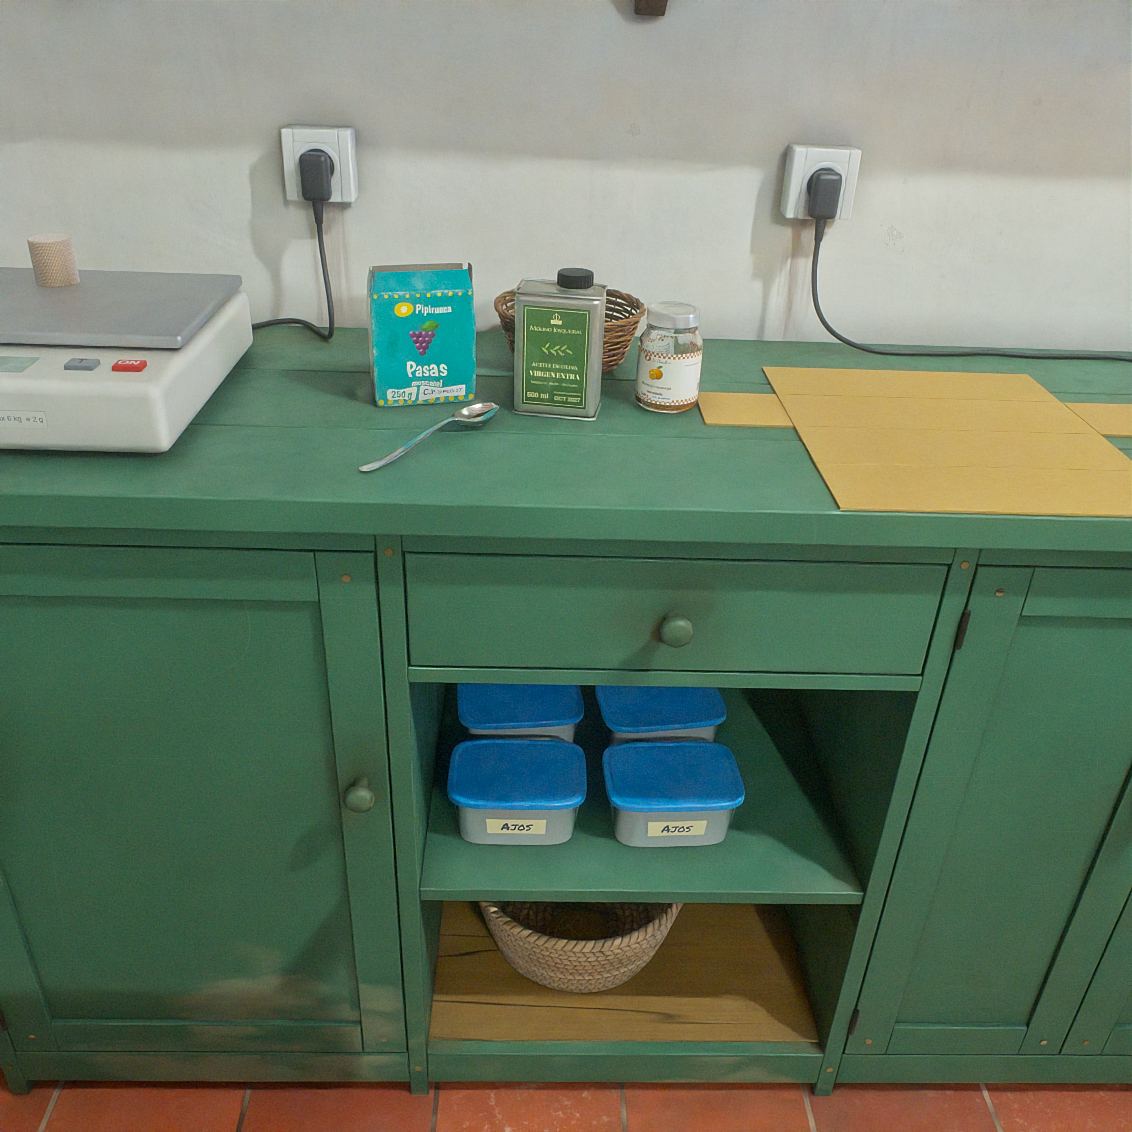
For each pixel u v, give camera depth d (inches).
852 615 39.32
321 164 46.26
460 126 48.14
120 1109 52.65
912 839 45.35
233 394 43.47
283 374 45.81
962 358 51.57
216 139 48.17
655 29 46.28
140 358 38.25
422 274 40.68
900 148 49.06
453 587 38.29
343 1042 51.56
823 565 38.18
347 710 41.07
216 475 36.59
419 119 47.94
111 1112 52.49
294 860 45.54
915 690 41.20
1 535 36.78
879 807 45.50
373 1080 53.16
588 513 35.75
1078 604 39.29
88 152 48.33
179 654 39.87
